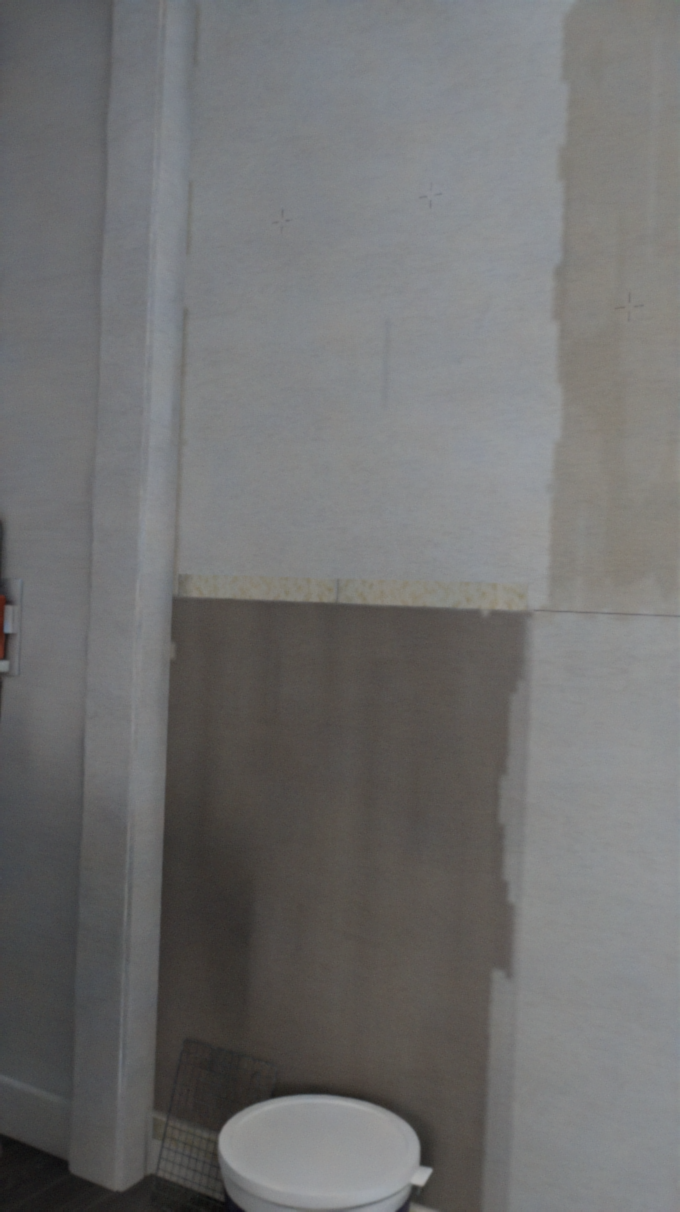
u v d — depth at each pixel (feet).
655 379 4.782
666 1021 4.718
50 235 6.443
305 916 5.675
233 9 5.998
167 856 6.153
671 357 4.747
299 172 5.758
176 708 6.134
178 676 6.129
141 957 5.986
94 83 6.280
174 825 6.130
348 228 5.598
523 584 5.074
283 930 5.744
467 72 5.266
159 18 5.874
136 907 5.935
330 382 5.641
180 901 6.101
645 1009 4.765
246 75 5.946
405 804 5.385
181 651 6.121
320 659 5.649
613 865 4.848
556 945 4.977
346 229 5.604
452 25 5.310
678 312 4.734
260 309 5.875
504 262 5.154
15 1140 6.422
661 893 4.738
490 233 5.193
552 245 5.033
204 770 6.026
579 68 4.977
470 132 5.253
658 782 4.751
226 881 5.939
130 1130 5.958
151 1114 6.139
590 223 4.942
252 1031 5.838
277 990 5.759
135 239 5.937
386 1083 5.417
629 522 4.833
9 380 6.603
